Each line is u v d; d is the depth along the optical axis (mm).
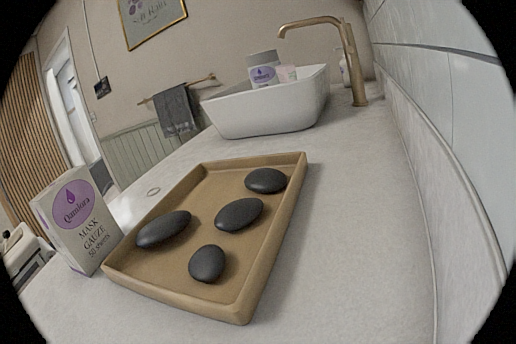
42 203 205
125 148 1749
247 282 179
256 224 277
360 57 875
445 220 140
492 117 68
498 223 65
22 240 803
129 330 177
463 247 97
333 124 526
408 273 164
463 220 103
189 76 1225
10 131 1518
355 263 196
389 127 436
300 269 211
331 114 597
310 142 466
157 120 1451
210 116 586
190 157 583
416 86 231
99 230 293
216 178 416
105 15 1163
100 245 289
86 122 4206
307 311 169
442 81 135
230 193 357
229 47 1063
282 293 192
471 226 89
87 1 1128
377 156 350
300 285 194
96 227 288
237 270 220
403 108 321
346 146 410
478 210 87
